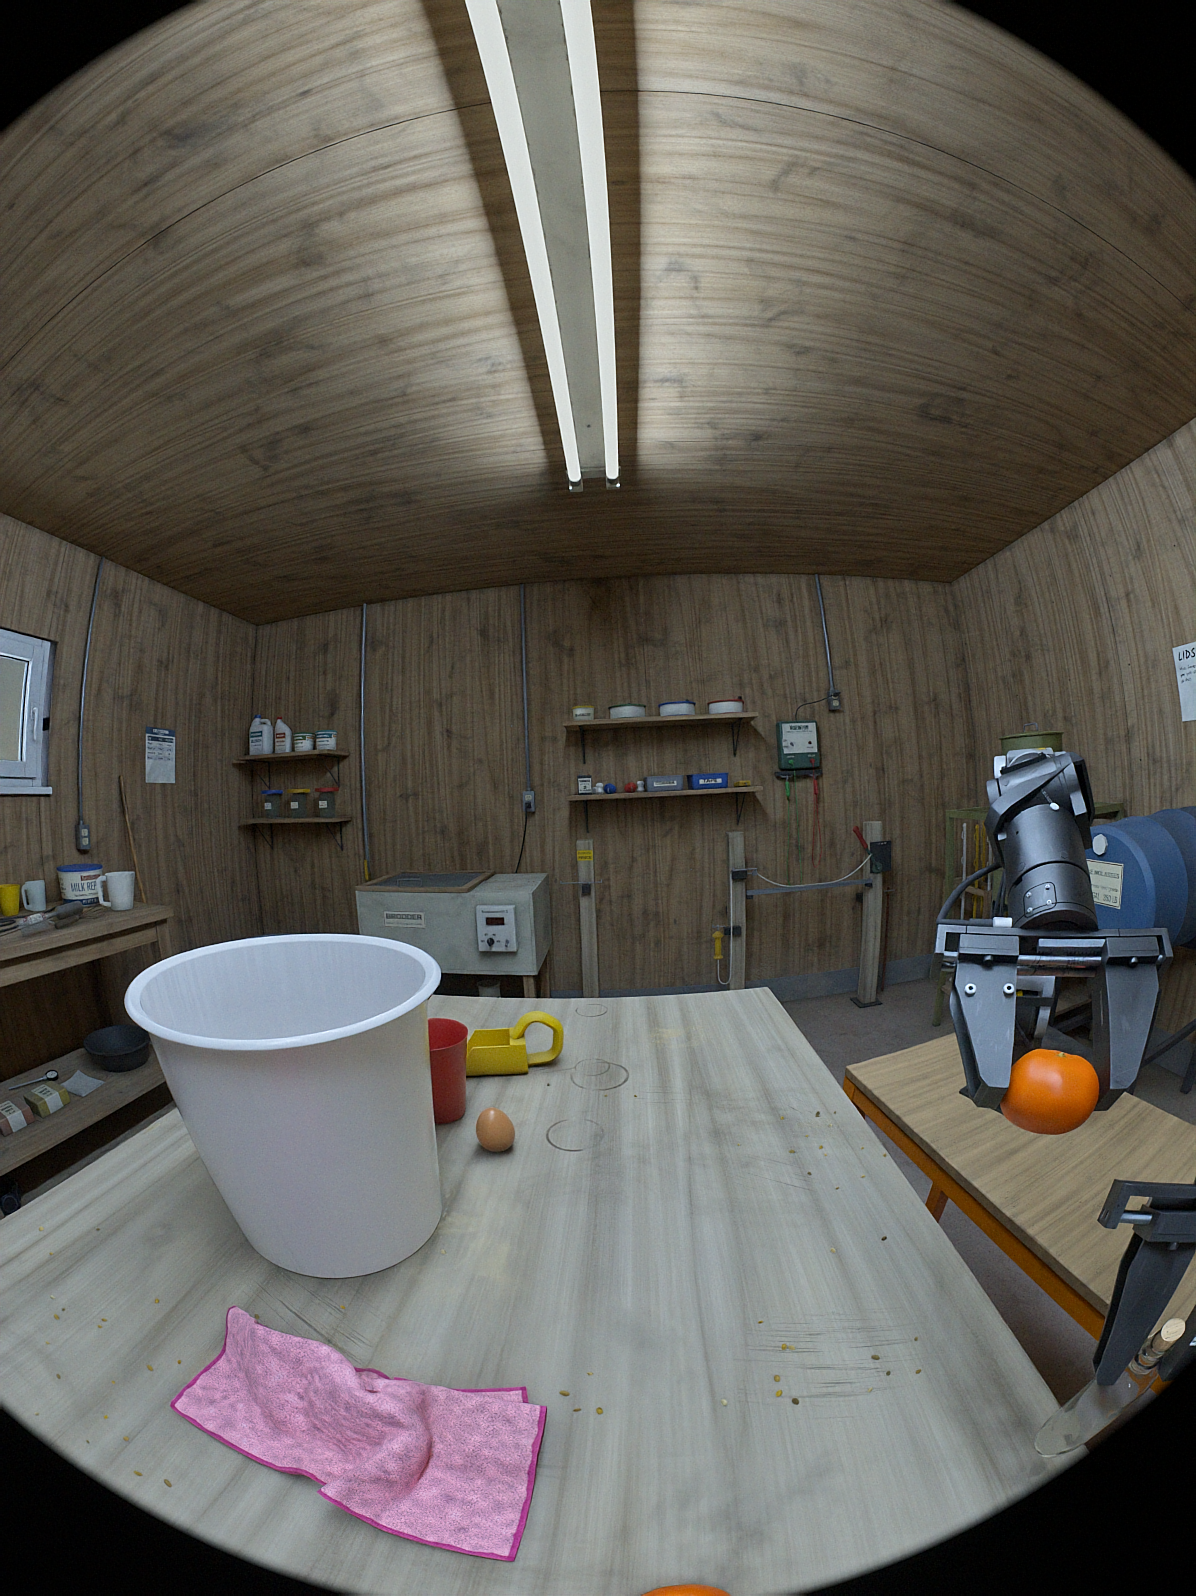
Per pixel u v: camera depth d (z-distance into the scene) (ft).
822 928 8.519
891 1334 0.544
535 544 7.593
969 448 4.248
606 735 8.982
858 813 8.537
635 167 1.704
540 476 5.702
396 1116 1.057
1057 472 4.084
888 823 8.475
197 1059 0.816
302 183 1.457
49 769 4.680
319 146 1.199
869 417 4.166
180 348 2.535
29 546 3.925
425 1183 1.133
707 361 3.692
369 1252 0.924
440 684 9.273
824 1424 0.343
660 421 4.657
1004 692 7.250
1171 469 2.527
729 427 4.694
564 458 5.342
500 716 9.154
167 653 7.100
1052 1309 1.045
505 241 2.347
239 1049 0.800
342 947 1.644
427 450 4.942
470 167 1.651
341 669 9.470
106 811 5.734
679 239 2.330
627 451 5.227
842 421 4.327
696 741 8.843
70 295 1.369
